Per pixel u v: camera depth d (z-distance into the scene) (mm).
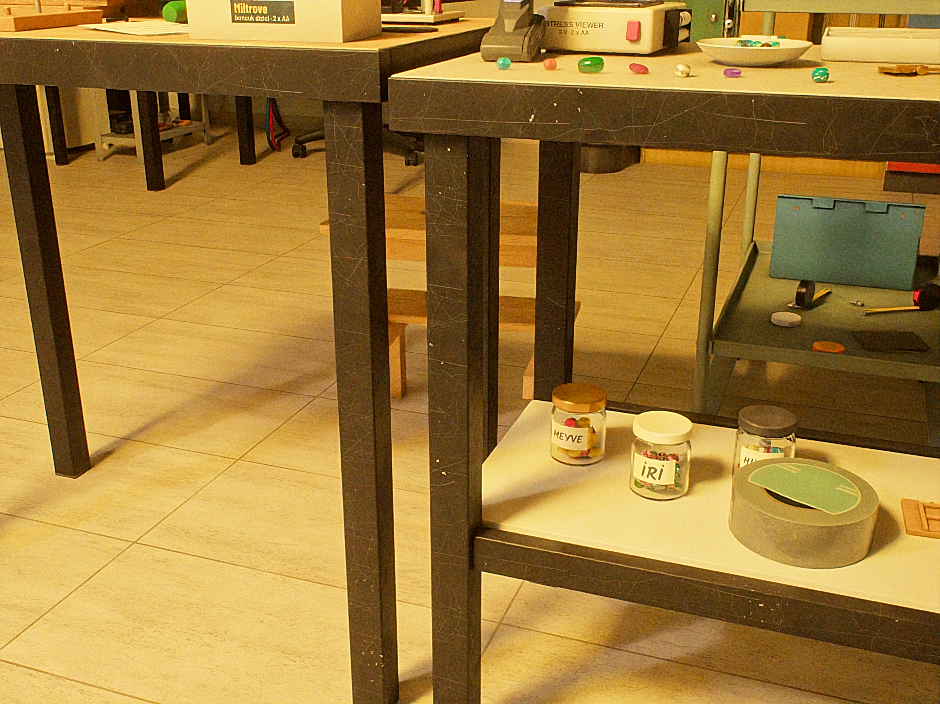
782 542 1057
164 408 2153
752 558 1076
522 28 1057
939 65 1021
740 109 848
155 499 1799
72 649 1415
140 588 1549
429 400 1066
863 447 1325
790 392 2229
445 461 1084
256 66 1021
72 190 4083
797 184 4179
